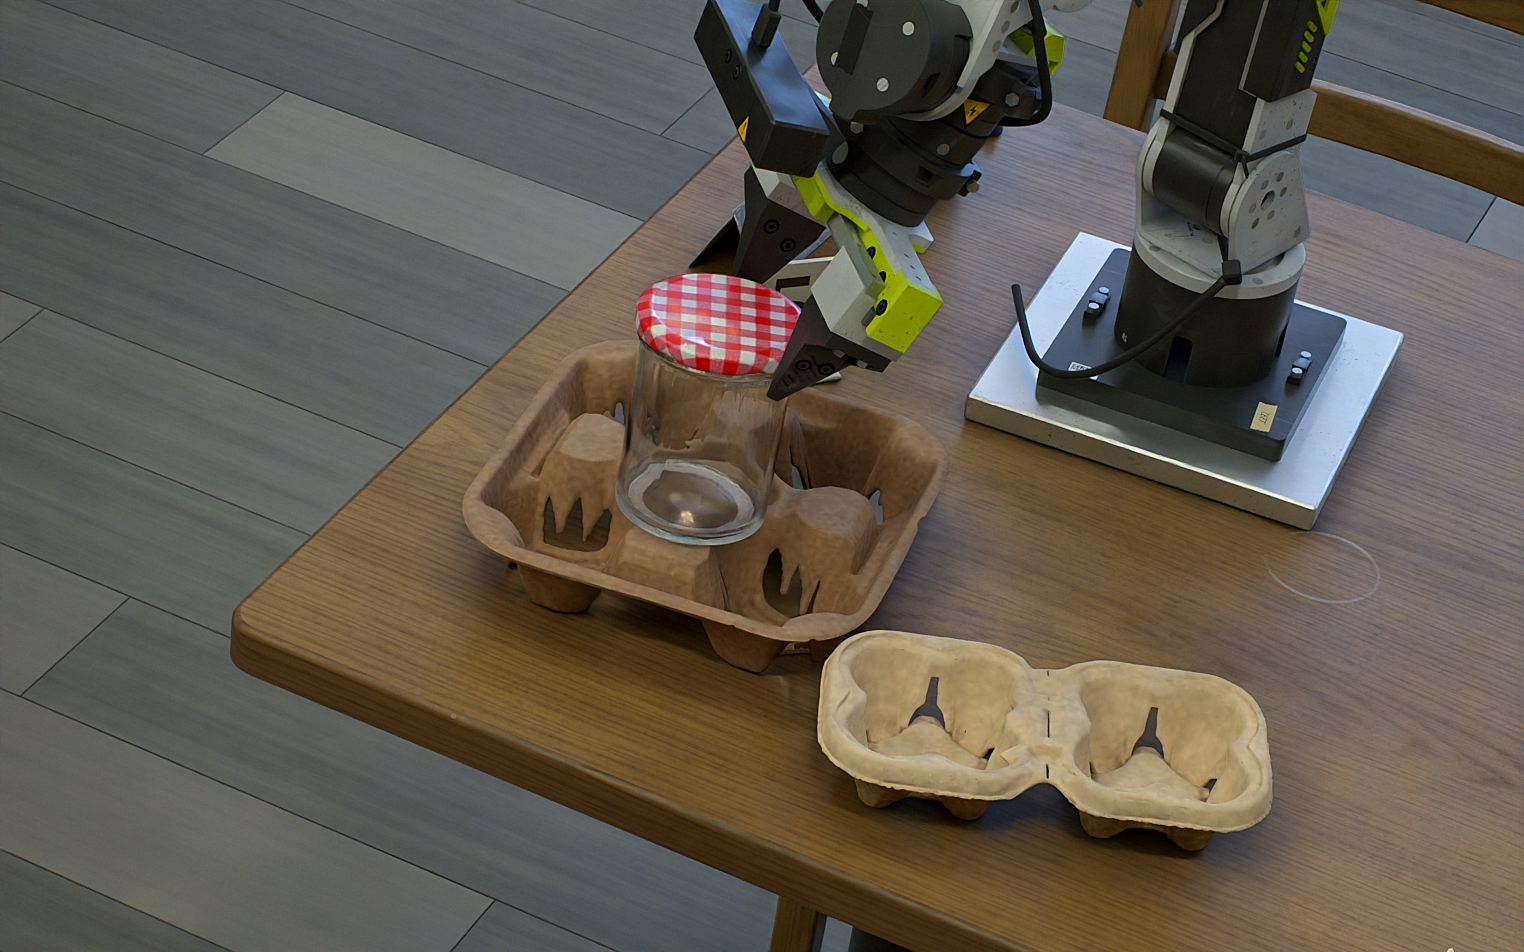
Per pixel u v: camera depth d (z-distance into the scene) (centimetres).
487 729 177.4
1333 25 403.5
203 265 336.2
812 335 173.9
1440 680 190.3
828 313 172.7
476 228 347.3
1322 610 193.9
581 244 347.4
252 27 372.5
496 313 336.1
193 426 315.9
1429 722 187.3
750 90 169.3
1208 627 191.4
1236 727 179.1
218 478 310.3
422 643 181.9
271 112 359.6
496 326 334.4
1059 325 209.8
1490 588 197.5
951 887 172.3
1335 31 402.4
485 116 364.2
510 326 334.7
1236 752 176.1
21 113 353.4
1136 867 175.2
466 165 356.3
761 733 179.7
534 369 202.5
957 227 220.5
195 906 268.1
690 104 371.4
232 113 358.5
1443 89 394.8
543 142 361.6
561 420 193.0
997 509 197.5
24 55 362.2
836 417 195.7
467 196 351.7
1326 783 182.2
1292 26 190.3
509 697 179.4
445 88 367.6
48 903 266.3
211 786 278.8
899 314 170.6
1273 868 176.5
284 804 278.3
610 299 209.2
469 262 342.4
